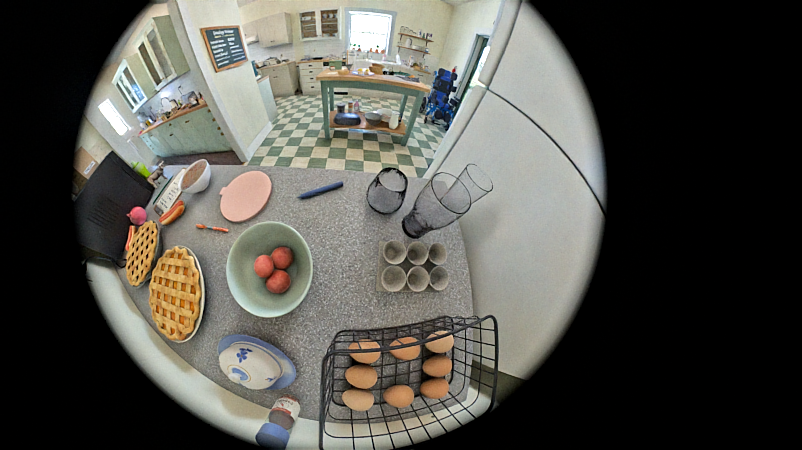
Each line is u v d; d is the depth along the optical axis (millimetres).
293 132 2131
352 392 99
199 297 164
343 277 249
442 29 1636
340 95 3163
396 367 135
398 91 1303
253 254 248
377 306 214
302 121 2342
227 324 171
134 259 158
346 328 191
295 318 200
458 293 207
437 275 232
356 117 1797
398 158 1765
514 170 169
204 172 334
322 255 275
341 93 3173
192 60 592
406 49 2302
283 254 232
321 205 343
